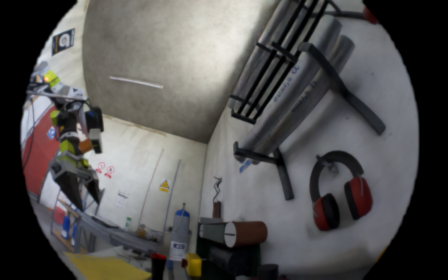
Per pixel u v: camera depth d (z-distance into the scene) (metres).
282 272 0.193
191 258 0.233
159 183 1.684
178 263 0.320
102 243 0.600
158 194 1.560
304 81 0.218
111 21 0.596
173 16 0.864
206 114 2.083
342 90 0.189
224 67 1.462
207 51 1.290
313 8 0.145
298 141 0.401
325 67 0.163
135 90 1.660
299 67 0.210
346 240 0.093
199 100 1.873
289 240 0.265
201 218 0.494
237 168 0.872
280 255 0.255
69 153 0.082
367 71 0.108
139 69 1.389
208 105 1.943
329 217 0.141
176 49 1.241
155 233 1.041
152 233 1.026
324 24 0.103
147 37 1.031
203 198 1.636
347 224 0.119
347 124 0.207
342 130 0.224
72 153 0.093
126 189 1.361
